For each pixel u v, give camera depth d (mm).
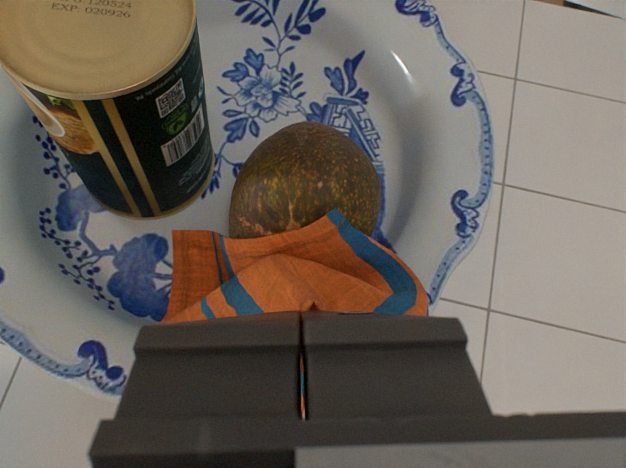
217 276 281
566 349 293
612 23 377
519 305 301
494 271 308
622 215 324
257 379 73
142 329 80
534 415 63
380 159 319
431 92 291
